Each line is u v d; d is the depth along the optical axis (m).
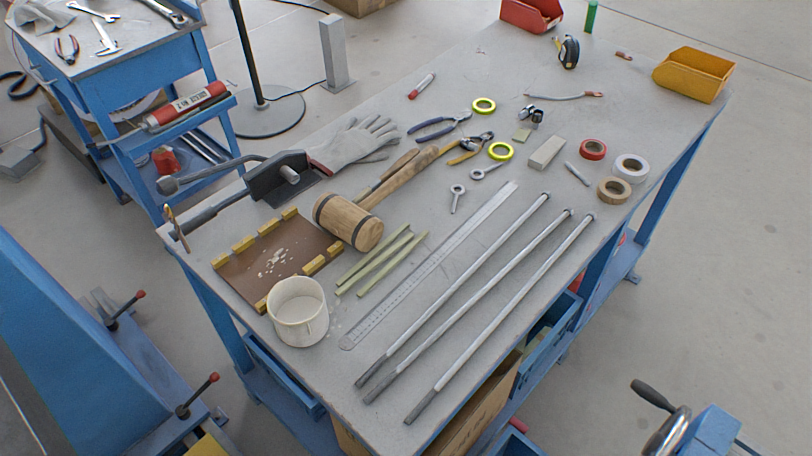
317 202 1.016
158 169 2.003
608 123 1.274
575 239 1.036
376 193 1.064
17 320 1.000
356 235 0.973
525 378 1.459
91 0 1.707
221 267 0.982
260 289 0.949
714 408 0.594
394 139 1.218
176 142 2.148
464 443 1.234
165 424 1.475
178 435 1.455
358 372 0.855
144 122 1.605
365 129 1.213
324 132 1.259
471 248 1.023
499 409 1.398
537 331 1.581
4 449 0.615
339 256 1.012
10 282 0.952
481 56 1.474
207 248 1.027
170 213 0.933
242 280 0.962
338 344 0.889
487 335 0.887
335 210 0.999
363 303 0.942
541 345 1.355
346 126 1.219
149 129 1.599
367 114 1.304
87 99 1.495
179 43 1.618
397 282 0.971
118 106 1.579
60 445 0.633
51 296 1.059
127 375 1.288
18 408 0.636
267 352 1.541
